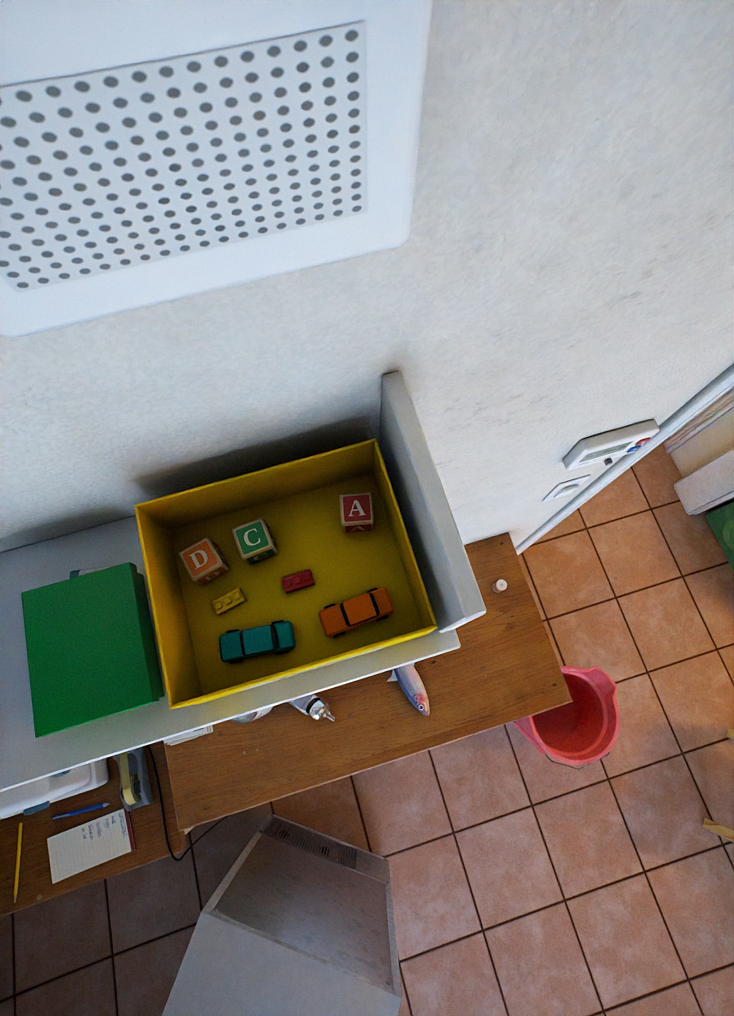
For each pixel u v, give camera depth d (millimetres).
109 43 150
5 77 151
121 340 329
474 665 1311
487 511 1105
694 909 1930
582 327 486
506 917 1916
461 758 2070
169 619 498
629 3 231
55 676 497
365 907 1503
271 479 532
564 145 288
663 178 335
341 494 558
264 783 1230
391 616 554
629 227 370
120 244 209
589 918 1917
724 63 273
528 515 1283
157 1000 1844
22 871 1306
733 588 2273
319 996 1150
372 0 159
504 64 238
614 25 238
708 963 1885
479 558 1390
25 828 1333
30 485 462
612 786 2044
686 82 276
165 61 157
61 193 184
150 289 235
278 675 454
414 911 1919
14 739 520
